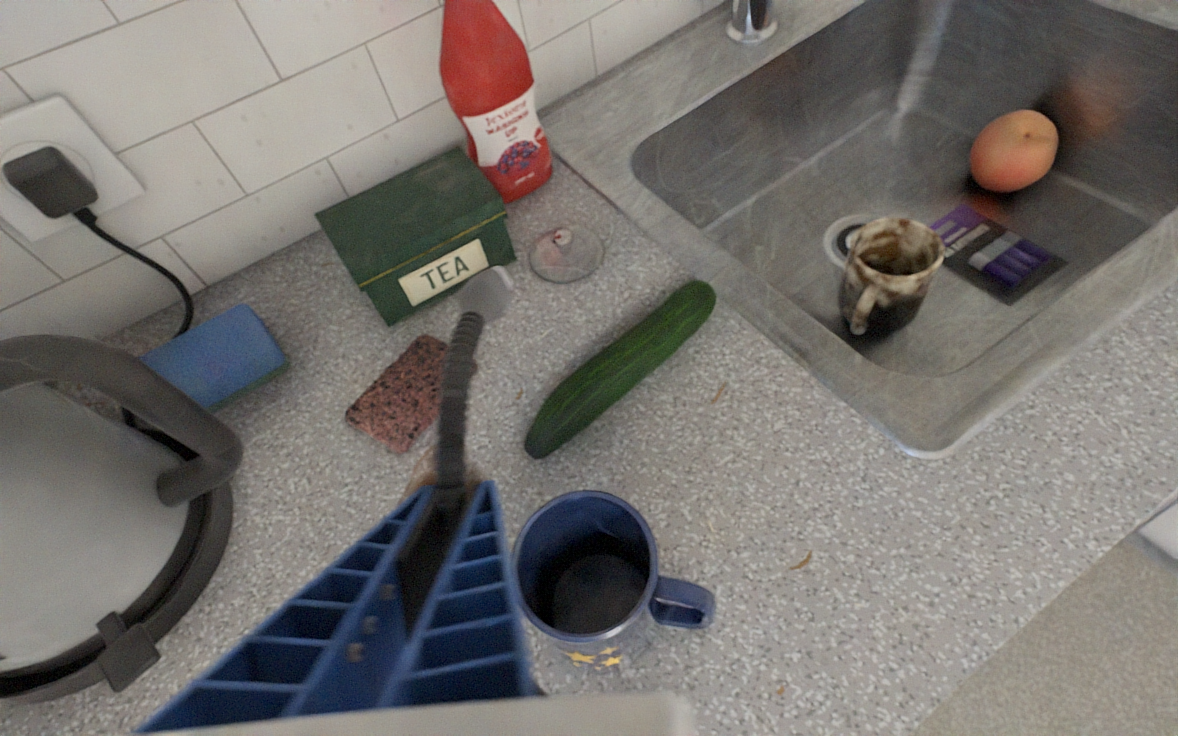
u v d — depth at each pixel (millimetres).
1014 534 451
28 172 505
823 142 904
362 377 584
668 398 536
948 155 880
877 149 903
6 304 581
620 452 515
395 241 560
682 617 417
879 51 861
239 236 651
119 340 640
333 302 637
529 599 404
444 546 161
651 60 778
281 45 574
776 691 416
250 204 638
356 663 119
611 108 744
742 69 751
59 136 522
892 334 744
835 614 436
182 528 488
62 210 529
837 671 419
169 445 547
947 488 472
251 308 603
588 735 64
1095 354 515
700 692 420
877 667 418
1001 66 830
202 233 631
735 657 428
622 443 519
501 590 123
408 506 160
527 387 558
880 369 525
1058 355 513
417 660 109
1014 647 1238
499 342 588
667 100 739
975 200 834
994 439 487
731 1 826
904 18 850
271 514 523
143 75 535
